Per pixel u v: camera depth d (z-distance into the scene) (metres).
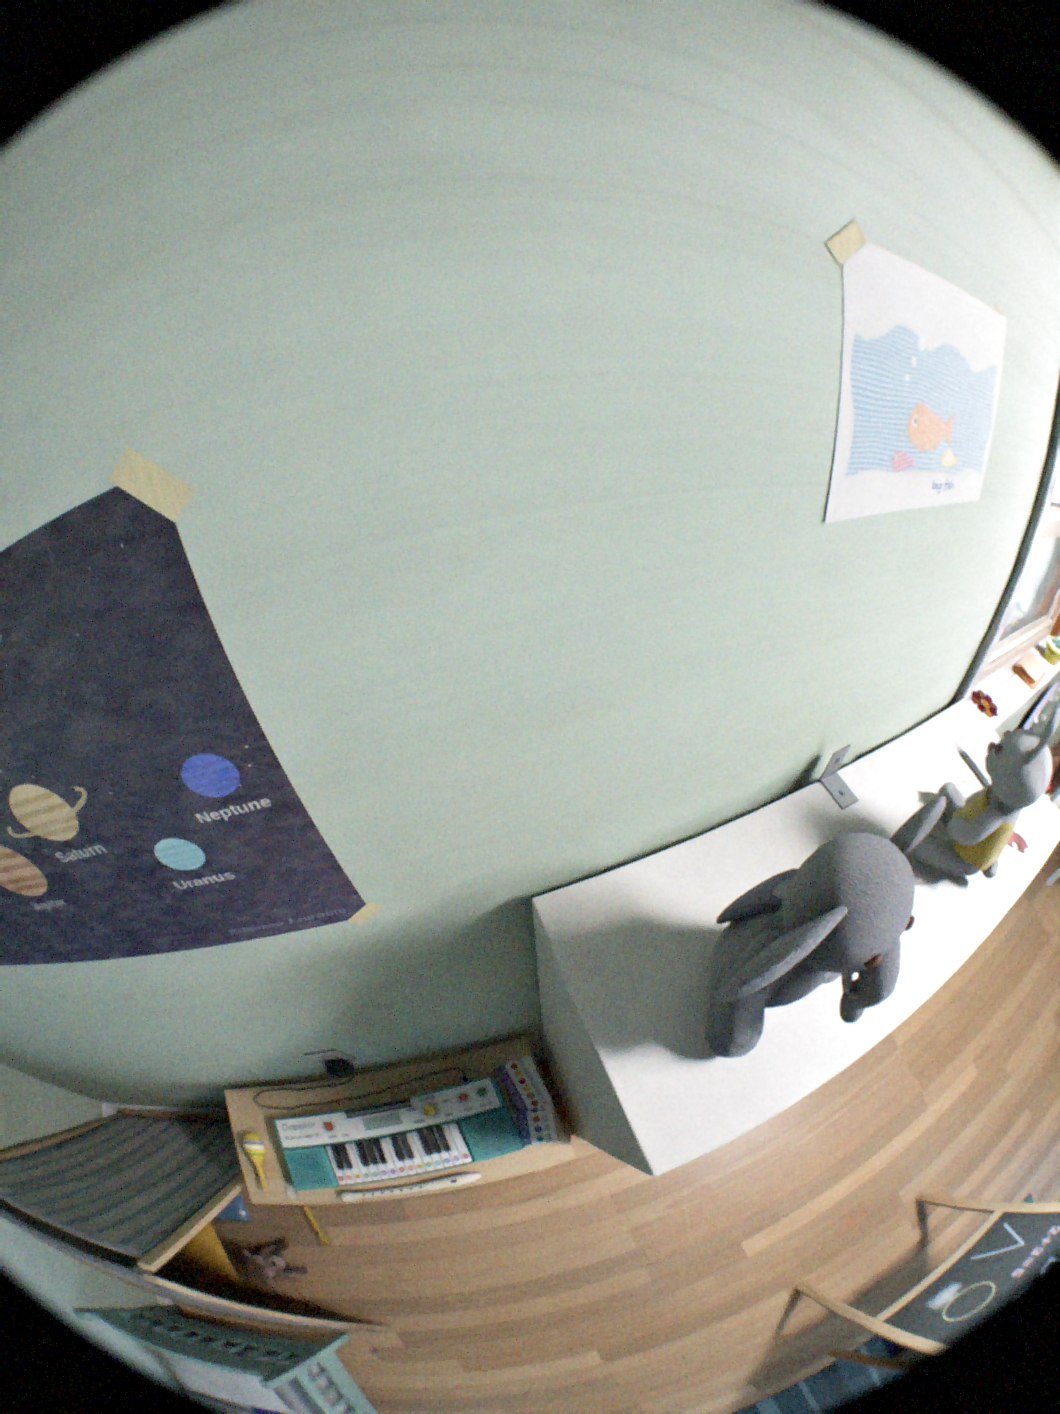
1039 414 0.290
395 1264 0.841
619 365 0.204
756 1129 1.146
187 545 0.194
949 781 0.525
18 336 0.085
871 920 0.226
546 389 0.204
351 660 0.269
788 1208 0.883
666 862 0.500
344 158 0.100
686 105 0.097
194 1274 0.558
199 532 0.193
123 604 0.195
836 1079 1.209
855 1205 0.801
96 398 0.129
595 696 0.350
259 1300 0.588
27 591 0.163
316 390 0.173
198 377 0.147
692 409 0.229
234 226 0.107
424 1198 1.053
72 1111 0.829
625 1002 0.400
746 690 0.407
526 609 0.285
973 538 0.390
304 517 0.209
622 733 0.387
